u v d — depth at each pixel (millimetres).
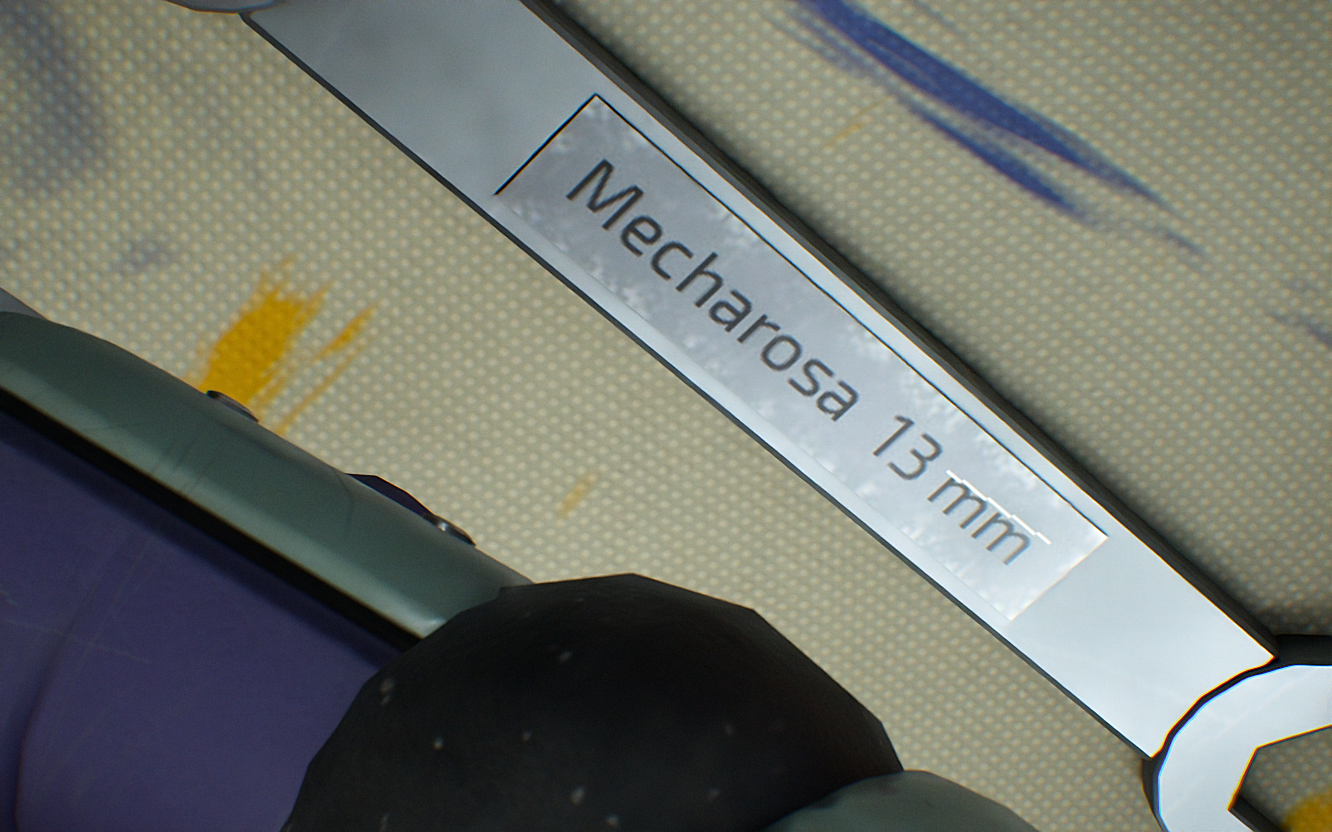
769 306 248
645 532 265
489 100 235
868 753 82
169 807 82
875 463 257
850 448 256
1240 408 264
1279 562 273
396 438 257
